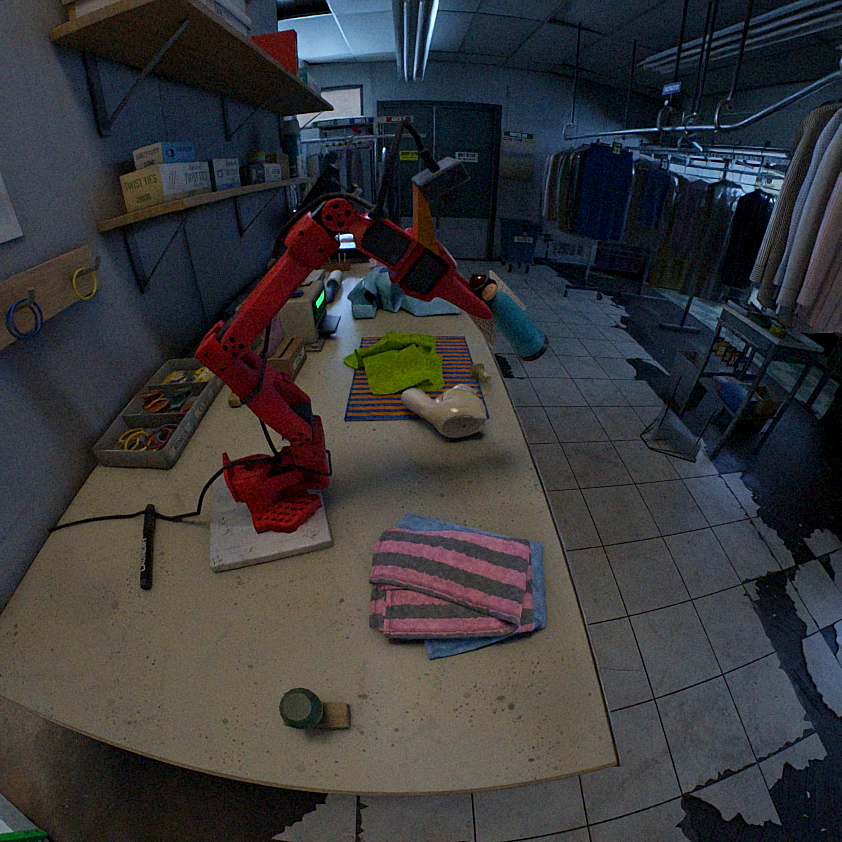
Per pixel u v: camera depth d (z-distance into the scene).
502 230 4.301
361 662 0.297
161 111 0.521
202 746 0.215
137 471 0.481
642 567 1.254
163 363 0.698
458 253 4.835
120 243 0.510
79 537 0.372
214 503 0.424
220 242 0.910
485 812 0.647
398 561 0.349
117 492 0.444
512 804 0.659
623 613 1.111
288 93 0.854
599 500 1.548
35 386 0.358
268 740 0.230
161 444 0.498
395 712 0.259
